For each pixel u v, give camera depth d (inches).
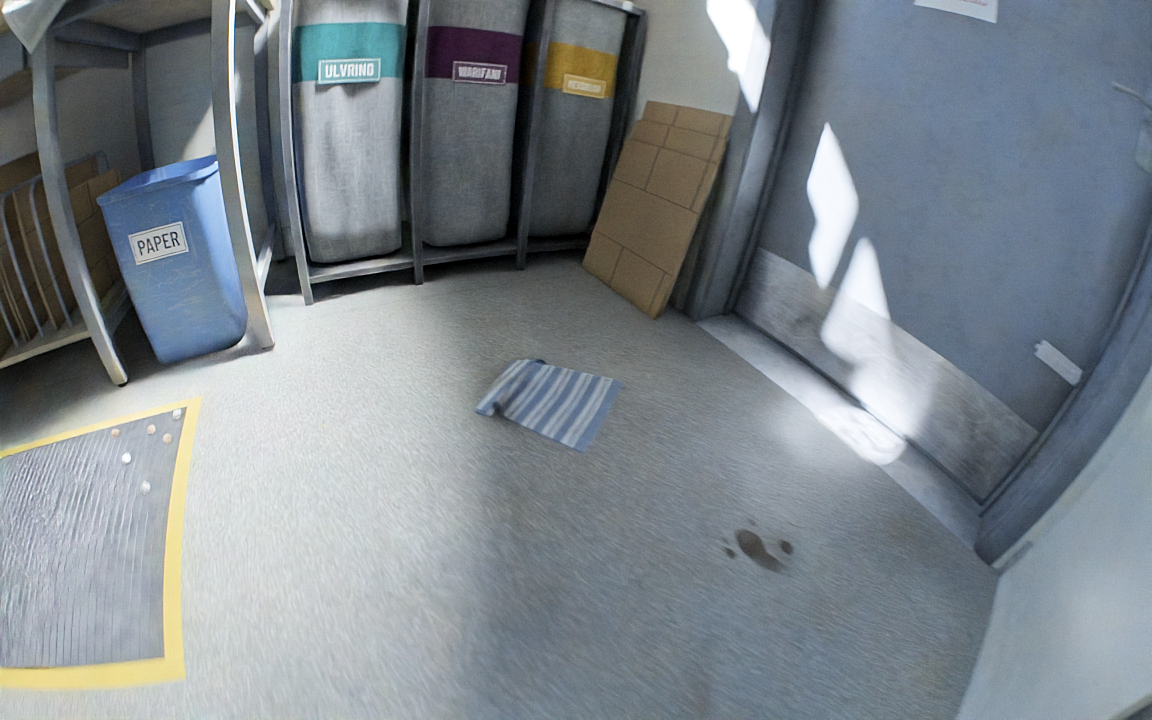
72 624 8.37
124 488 16.92
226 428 24.08
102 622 9.78
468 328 39.90
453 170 42.10
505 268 53.21
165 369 27.23
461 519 22.64
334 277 40.08
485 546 21.43
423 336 37.70
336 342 34.93
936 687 13.39
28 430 15.61
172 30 22.98
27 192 12.32
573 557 21.63
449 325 39.90
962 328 26.28
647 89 45.26
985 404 24.94
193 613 13.32
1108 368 12.15
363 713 12.63
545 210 51.25
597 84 44.17
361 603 17.14
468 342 37.89
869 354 35.38
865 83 27.89
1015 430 22.26
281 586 16.54
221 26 16.22
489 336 39.21
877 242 32.21
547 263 56.47
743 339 45.70
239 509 19.39
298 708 11.80
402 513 22.20
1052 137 14.26
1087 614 6.51
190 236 24.11
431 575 19.36
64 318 19.59
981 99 18.86
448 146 40.11
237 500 19.83
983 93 18.46
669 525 24.14
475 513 23.16
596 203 60.03
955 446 27.93
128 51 20.16
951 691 12.80
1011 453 22.62
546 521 23.44
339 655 14.60
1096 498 11.13
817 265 38.72
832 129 32.73
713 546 23.03
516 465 26.75
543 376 34.21
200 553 16.19
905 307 31.09
